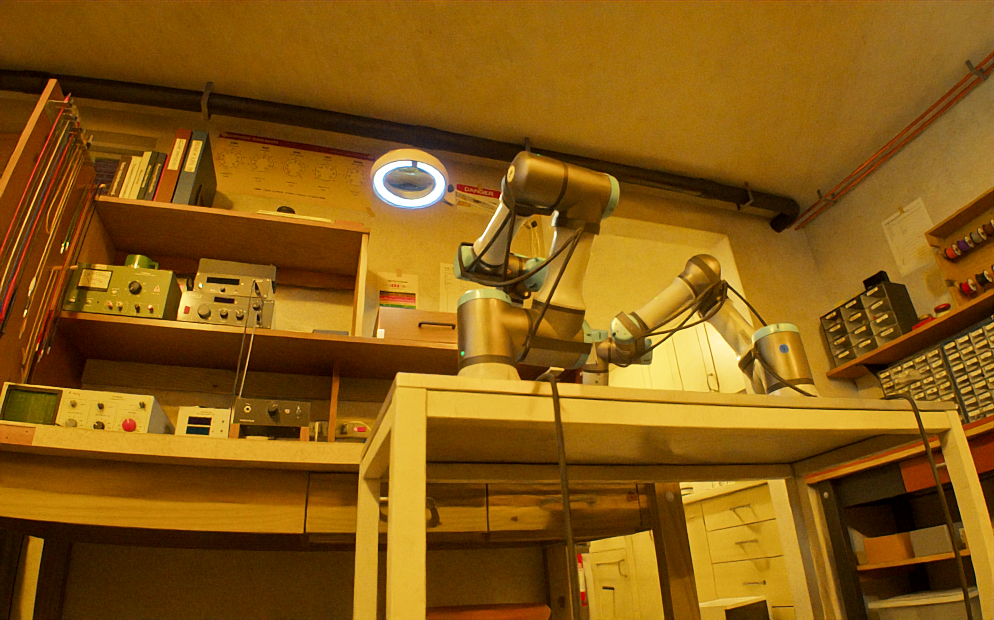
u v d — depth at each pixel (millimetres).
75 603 1242
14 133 1822
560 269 826
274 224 1580
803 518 1077
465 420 579
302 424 1115
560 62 1871
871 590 1936
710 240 2608
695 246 2651
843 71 1913
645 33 1774
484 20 1713
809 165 2393
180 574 1355
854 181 2429
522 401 602
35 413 1026
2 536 1204
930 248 2104
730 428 674
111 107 1908
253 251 1699
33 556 1255
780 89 1996
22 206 1080
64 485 846
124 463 892
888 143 2199
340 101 1978
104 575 1295
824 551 1955
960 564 641
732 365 2933
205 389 1560
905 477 1719
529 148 2161
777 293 2509
